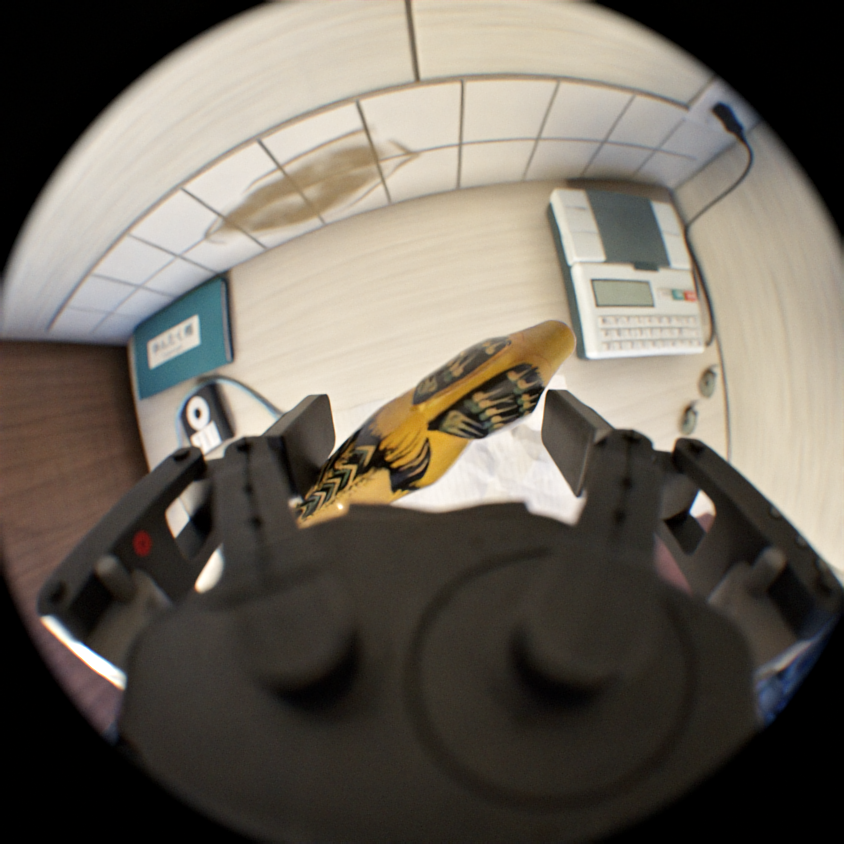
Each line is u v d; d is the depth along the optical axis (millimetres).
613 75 105
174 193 148
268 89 100
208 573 376
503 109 161
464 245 301
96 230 125
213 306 306
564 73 116
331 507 89
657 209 232
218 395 334
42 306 138
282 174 191
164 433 349
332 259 309
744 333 260
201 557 57
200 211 187
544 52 96
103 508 272
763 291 203
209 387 320
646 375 307
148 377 323
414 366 320
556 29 71
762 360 238
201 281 307
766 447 253
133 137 74
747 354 265
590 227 243
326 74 105
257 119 124
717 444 310
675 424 311
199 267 275
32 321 139
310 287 315
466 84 131
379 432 88
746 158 125
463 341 315
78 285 160
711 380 297
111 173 87
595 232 246
